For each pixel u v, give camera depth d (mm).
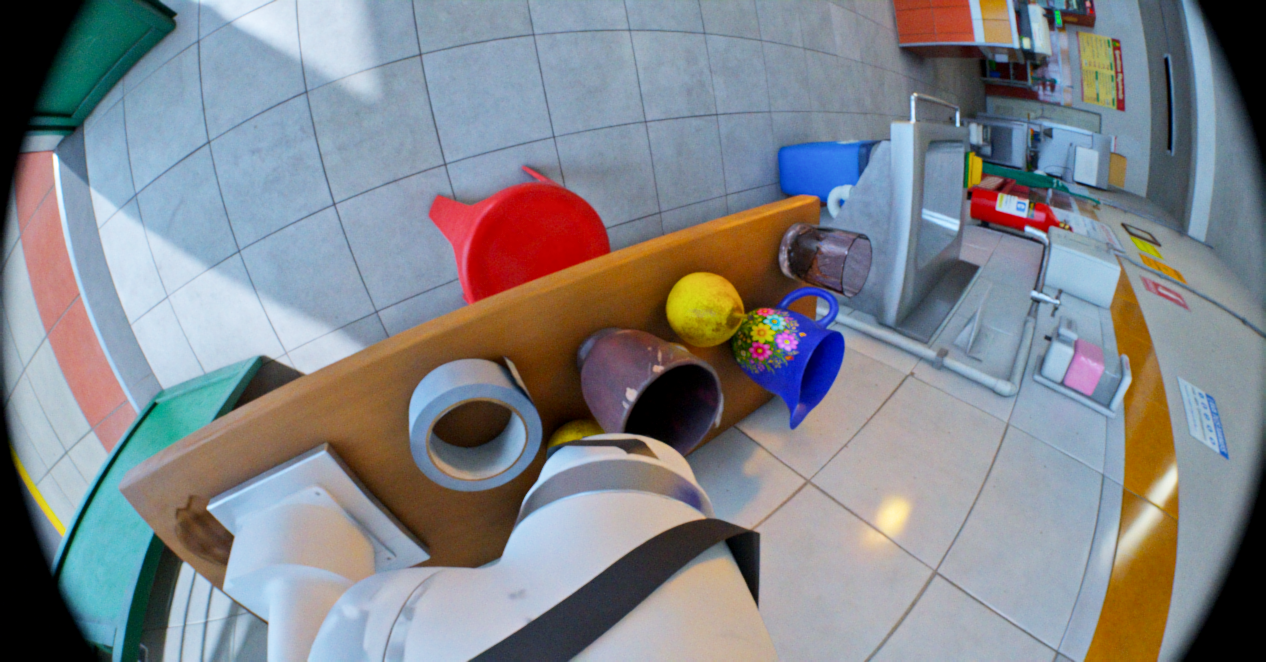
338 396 233
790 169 1451
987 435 379
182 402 464
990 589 207
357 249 801
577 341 339
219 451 172
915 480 368
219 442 172
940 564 263
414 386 268
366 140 721
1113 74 1388
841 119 1651
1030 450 323
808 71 1418
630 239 1245
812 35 1358
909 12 1570
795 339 364
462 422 302
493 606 57
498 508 353
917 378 527
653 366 243
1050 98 2580
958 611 207
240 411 194
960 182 727
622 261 337
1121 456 214
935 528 301
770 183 1511
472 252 578
